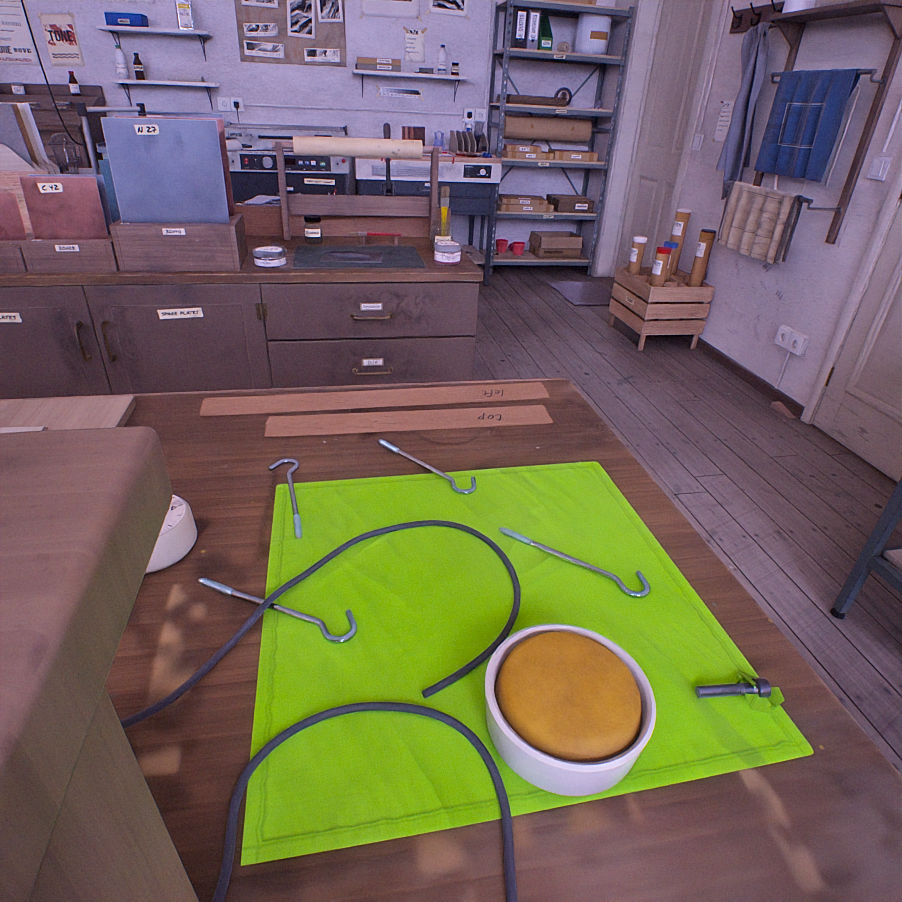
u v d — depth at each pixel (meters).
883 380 2.336
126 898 0.135
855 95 2.286
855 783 0.333
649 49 4.076
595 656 0.352
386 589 0.450
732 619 0.441
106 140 1.553
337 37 4.055
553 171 4.818
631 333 3.707
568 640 0.362
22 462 0.105
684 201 3.594
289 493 0.543
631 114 4.280
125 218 1.651
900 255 2.217
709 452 2.452
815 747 0.352
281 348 1.864
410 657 0.396
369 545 0.493
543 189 4.878
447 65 4.282
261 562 0.471
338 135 3.764
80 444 0.111
